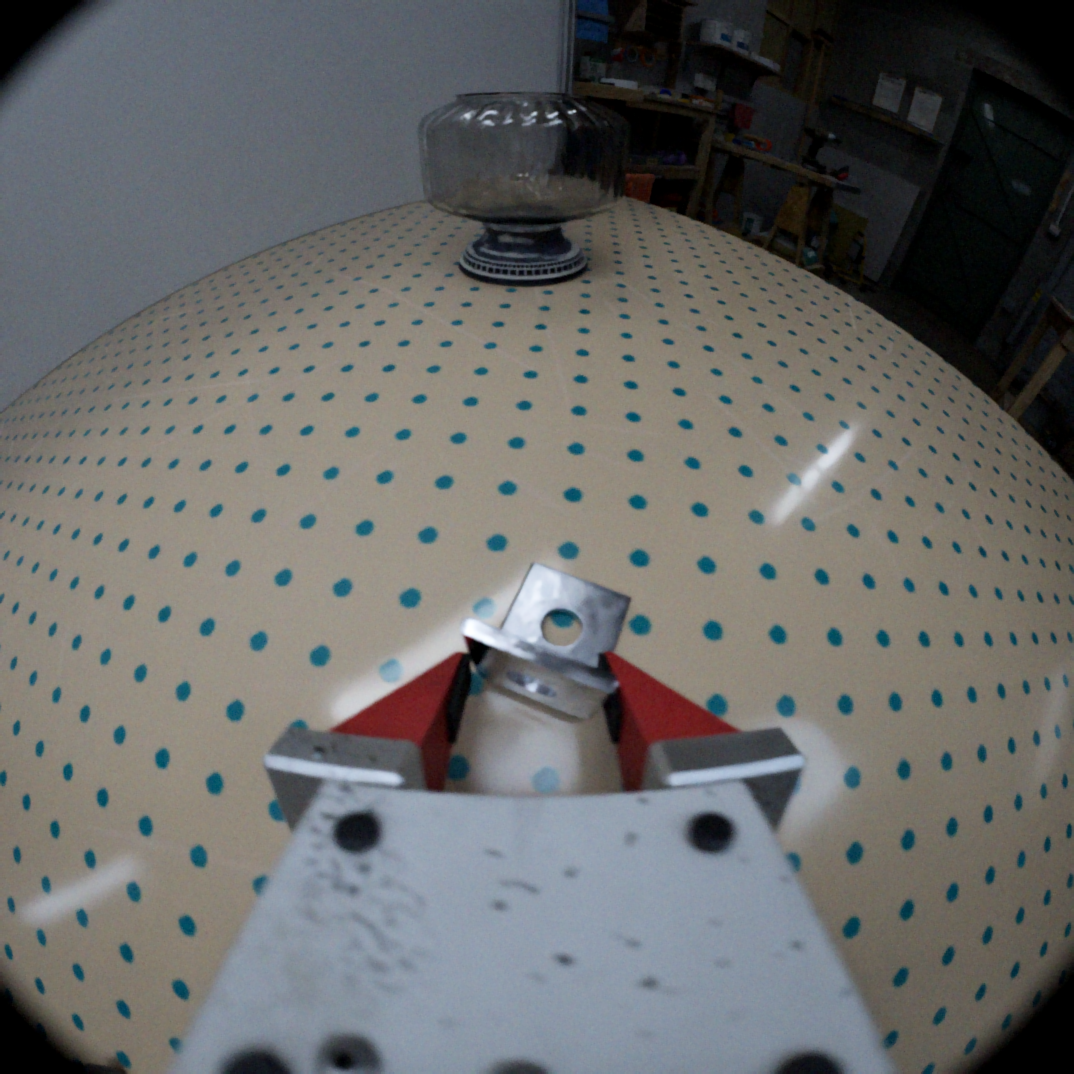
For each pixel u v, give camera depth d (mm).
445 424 216
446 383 236
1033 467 229
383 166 430
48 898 69
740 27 1161
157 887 89
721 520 184
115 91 157
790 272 387
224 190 330
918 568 170
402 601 160
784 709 136
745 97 1596
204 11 148
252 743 126
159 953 73
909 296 2434
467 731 134
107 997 53
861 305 360
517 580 166
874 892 92
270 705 135
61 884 75
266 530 178
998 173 1194
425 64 341
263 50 226
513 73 405
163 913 84
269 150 328
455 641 152
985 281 1789
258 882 99
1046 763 102
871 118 1649
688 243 405
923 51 939
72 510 185
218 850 102
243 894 95
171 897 88
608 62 1222
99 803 101
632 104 1144
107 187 229
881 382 266
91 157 192
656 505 188
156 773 114
